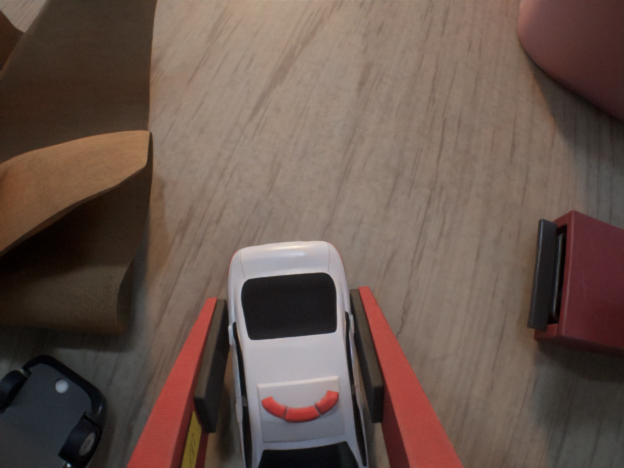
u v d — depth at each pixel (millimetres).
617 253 102
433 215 119
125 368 99
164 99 124
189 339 81
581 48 117
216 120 123
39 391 83
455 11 145
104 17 107
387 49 136
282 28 135
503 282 114
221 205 115
